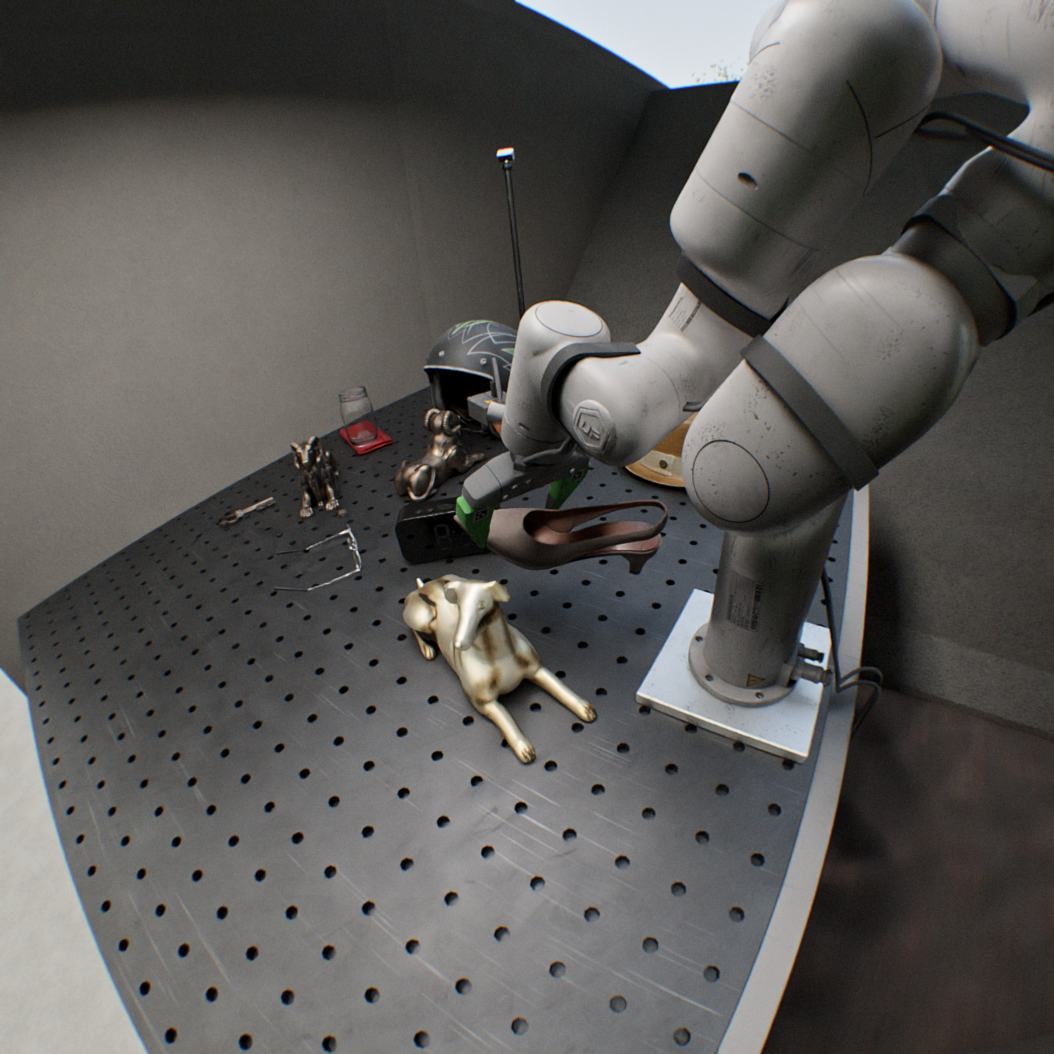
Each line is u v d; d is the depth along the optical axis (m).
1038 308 0.174
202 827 0.361
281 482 1.022
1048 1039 0.383
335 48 0.977
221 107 0.828
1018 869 0.740
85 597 0.701
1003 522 1.200
